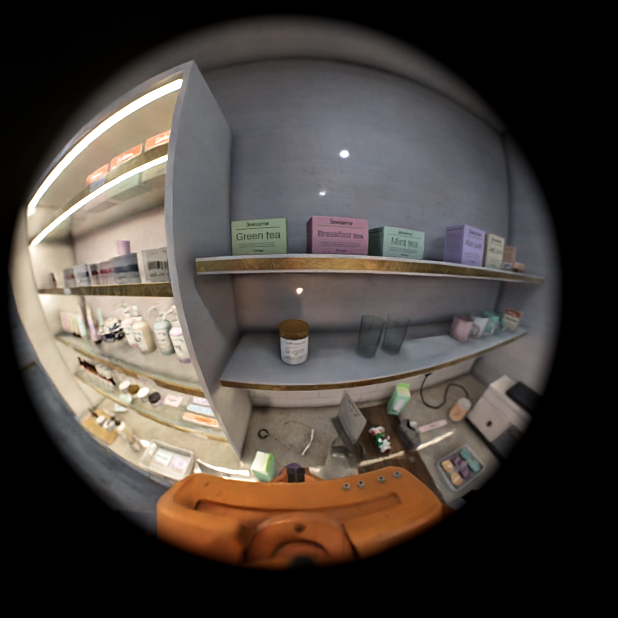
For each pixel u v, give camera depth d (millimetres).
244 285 486
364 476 72
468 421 317
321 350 418
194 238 256
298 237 442
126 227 422
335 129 339
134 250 447
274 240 293
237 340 500
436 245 421
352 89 280
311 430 501
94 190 171
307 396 598
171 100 163
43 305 284
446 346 346
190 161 203
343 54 205
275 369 347
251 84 287
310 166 381
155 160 169
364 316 502
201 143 219
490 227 370
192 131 182
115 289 231
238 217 429
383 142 338
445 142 300
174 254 206
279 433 492
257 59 243
